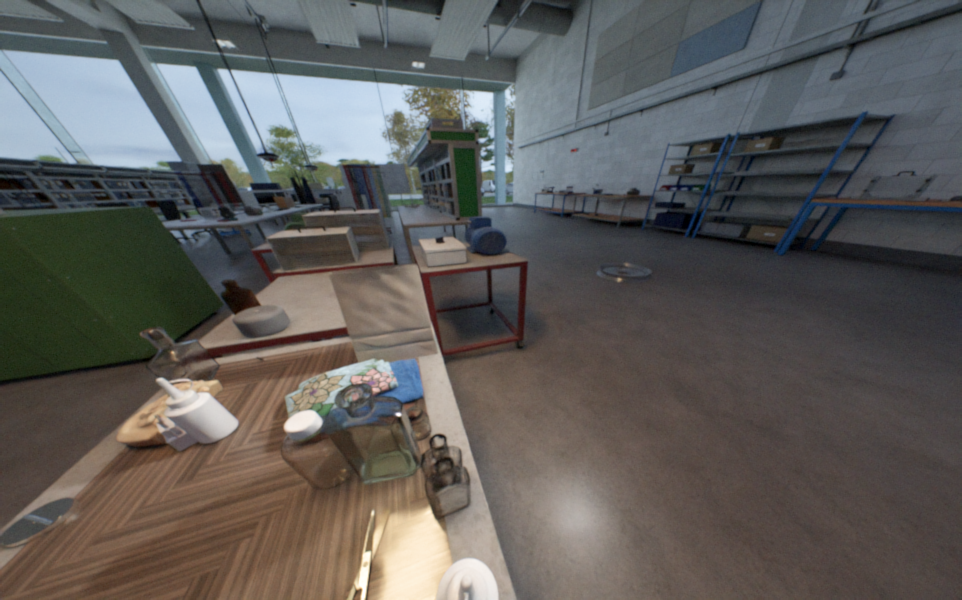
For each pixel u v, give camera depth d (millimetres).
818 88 3335
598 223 6587
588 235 5066
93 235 1362
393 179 9082
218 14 6901
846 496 816
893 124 2906
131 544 264
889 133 2941
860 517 765
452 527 273
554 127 8441
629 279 2620
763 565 673
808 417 1090
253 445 365
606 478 879
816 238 3634
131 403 1233
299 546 260
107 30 6400
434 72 9155
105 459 350
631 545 715
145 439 351
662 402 1179
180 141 7775
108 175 4906
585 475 890
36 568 249
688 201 5104
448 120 2434
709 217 4820
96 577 242
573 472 900
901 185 2942
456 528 272
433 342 544
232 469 334
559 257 3570
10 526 276
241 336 641
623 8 5469
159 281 1659
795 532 735
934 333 1660
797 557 686
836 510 782
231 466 338
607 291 2409
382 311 487
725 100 4233
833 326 1762
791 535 729
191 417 337
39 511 288
